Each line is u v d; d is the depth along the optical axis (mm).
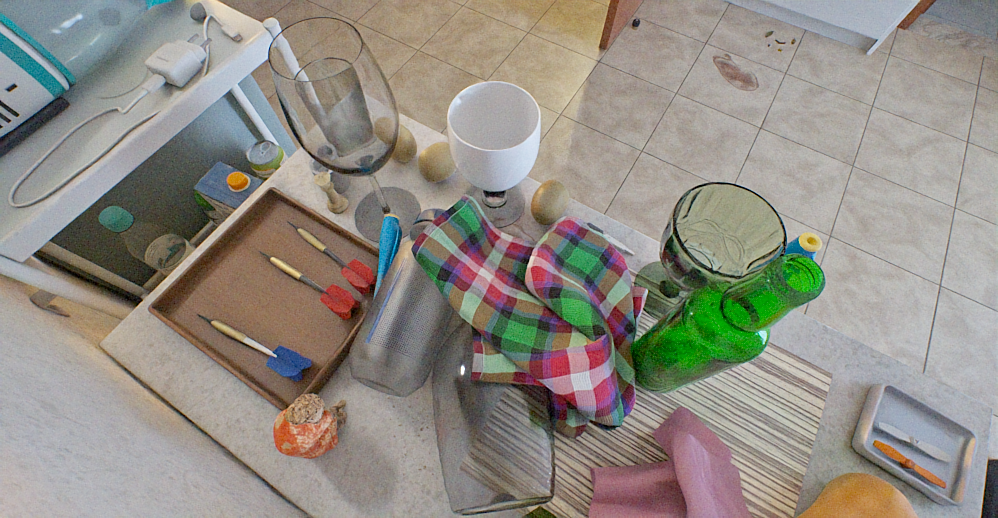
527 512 378
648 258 488
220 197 650
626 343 411
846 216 1443
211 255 474
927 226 1427
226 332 435
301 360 410
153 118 455
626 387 395
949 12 1889
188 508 278
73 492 223
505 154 375
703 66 1745
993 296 1322
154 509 254
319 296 461
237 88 745
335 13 1881
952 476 389
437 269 377
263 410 417
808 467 397
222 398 422
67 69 449
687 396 420
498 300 388
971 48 1791
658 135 1591
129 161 449
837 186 1495
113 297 749
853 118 1627
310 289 465
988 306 1308
